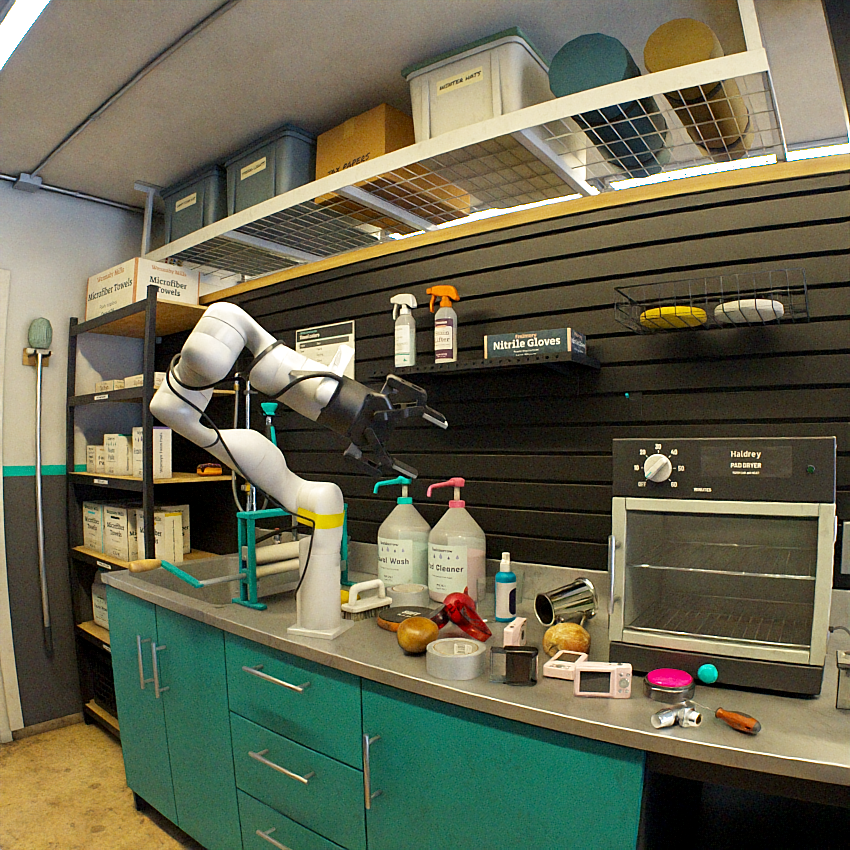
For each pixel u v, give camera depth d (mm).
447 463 1791
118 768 2093
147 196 2464
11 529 2267
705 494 963
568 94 1345
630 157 1590
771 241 1257
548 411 1601
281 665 1292
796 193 1228
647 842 870
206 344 742
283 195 1888
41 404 2393
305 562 1305
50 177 2269
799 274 1222
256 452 1146
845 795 658
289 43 1553
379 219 2129
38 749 2144
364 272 2015
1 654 2173
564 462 1572
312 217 2078
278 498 1284
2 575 2208
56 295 2438
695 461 974
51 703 2345
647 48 1218
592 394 1542
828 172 1163
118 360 2702
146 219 2461
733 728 789
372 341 1970
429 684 1038
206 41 1505
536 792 919
